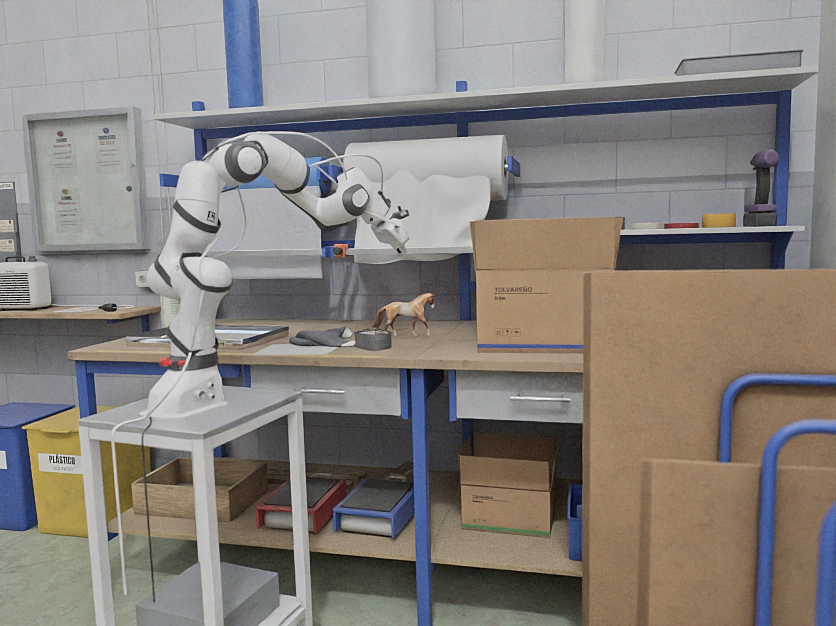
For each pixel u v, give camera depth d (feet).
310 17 9.403
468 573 8.292
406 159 8.249
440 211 8.191
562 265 6.495
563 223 6.349
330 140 9.554
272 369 7.108
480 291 6.689
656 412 4.870
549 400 6.318
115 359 7.316
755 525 3.708
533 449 8.088
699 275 4.610
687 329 4.702
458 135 8.924
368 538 7.492
